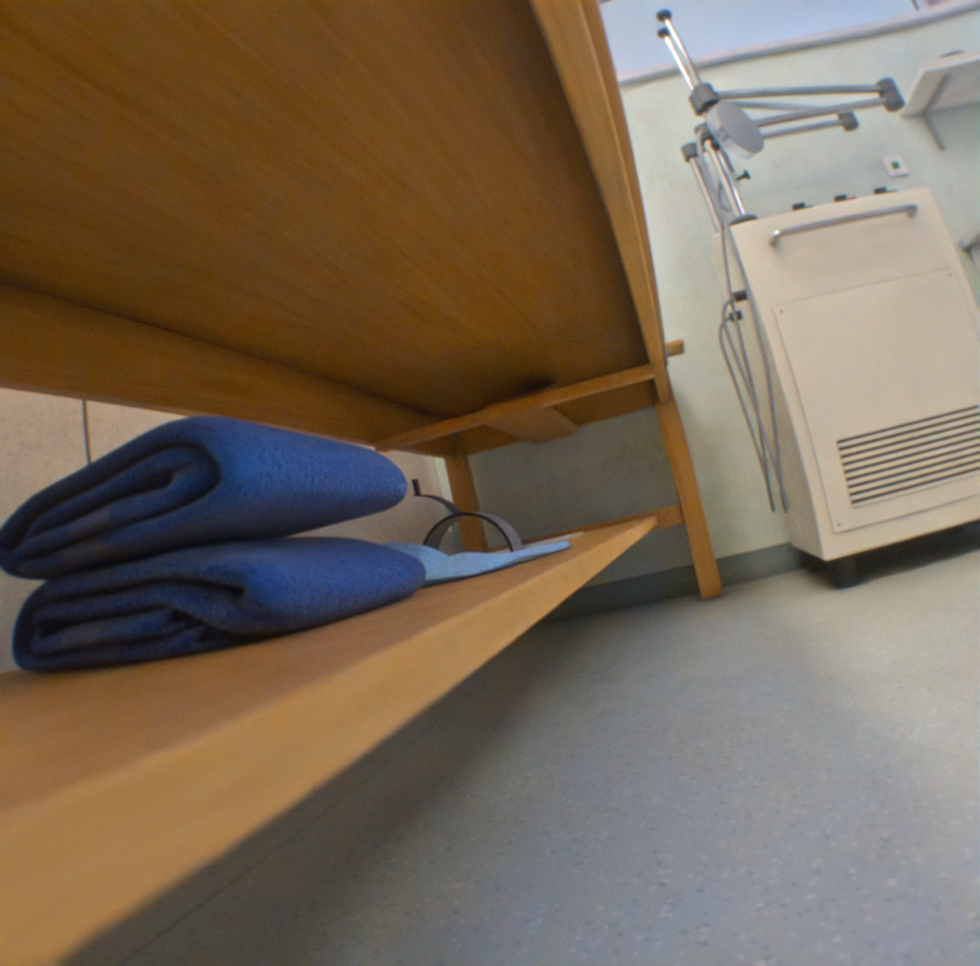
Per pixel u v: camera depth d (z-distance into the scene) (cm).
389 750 84.9
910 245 111.1
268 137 44.8
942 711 48.4
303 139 46.5
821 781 44.8
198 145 42.6
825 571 145.0
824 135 157.3
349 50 37.3
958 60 123.7
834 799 41.1
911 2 155.3
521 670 122.5
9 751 8.9
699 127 126.9
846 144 155.4
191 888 46.1
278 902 43.1
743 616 120.8
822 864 33.2
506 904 39.1
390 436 135.5
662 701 80.3
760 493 164.7
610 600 175.7
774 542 163.5
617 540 66.6
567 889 39.6
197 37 31.2
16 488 59.2
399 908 40.7
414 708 16.1
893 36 148.6
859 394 115.0
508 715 91.5
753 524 165.2
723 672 86.0
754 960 26.3
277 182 51.6
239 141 44.0
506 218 69.8
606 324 119.8
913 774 39.8
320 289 76.8
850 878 30.6
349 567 31.6
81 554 27.1
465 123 50.0
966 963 21.0
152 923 39.4
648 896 36.1
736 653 94.3
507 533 79.6
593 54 30.1
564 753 69.5
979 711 45.0
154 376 71.0
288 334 88.5
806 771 47.6
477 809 58.2
